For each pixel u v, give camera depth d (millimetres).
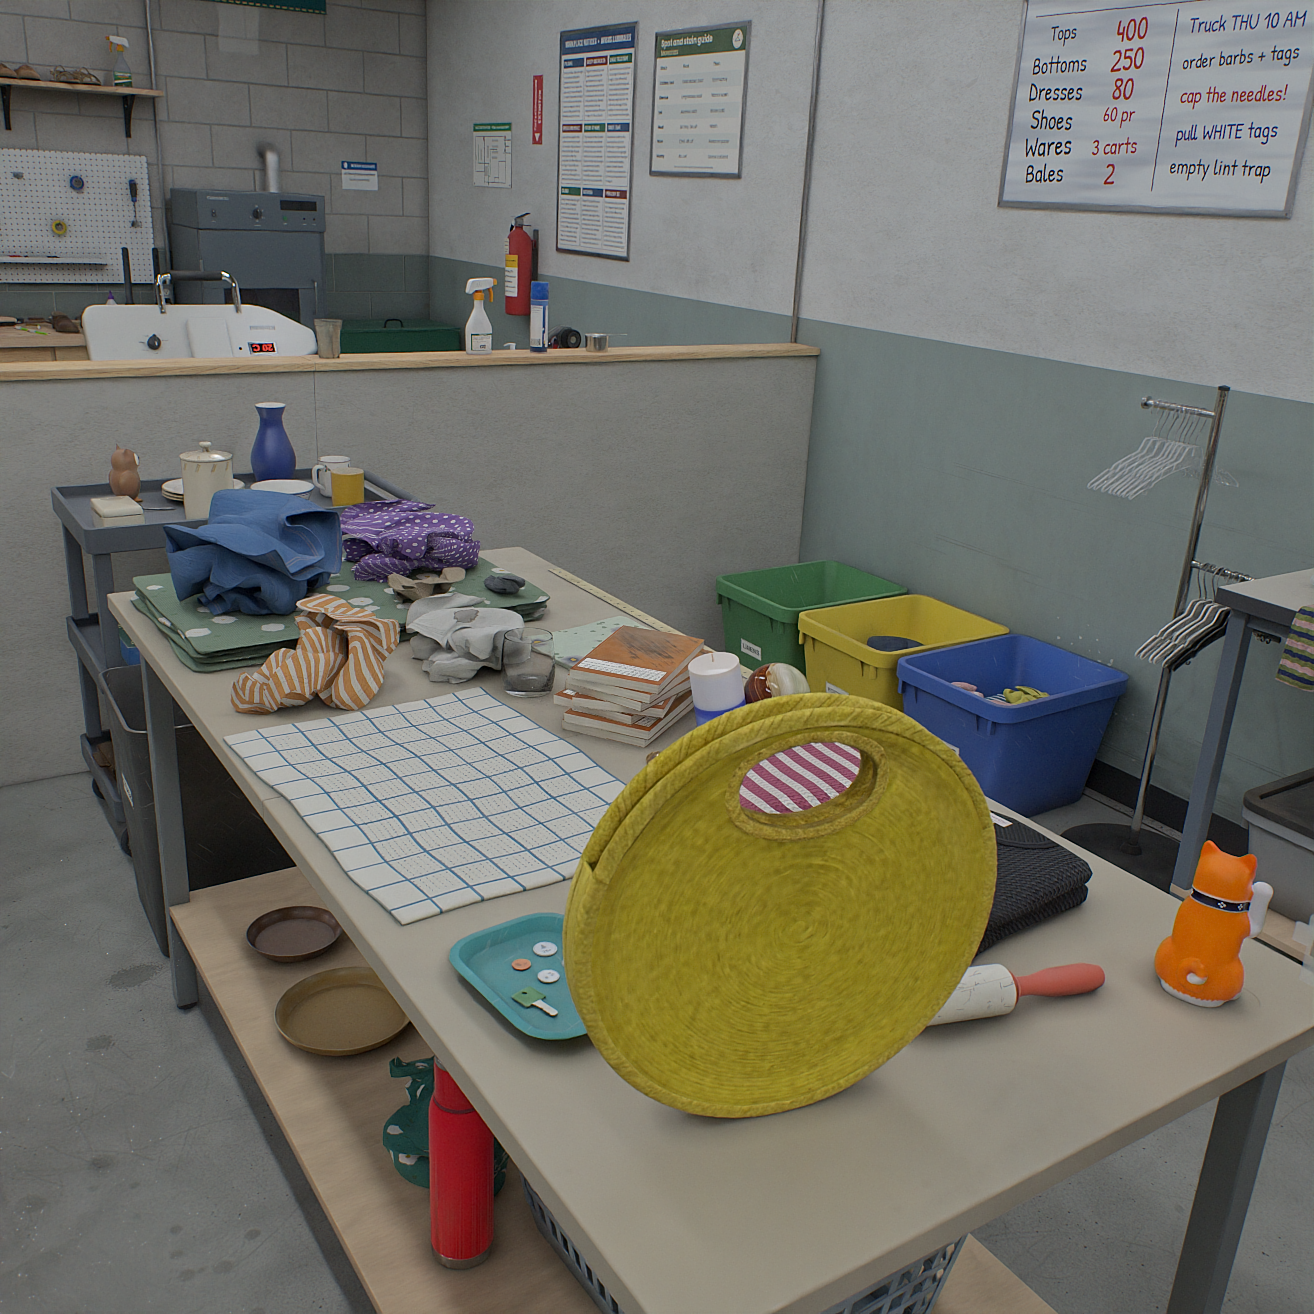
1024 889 1389
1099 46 3425
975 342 3950
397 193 7007
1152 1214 2212
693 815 974
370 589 2301
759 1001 1060
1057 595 3830
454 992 1246
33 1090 2369
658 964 1011
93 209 6205
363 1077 2074
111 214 6255
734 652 4359
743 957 1038
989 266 3859
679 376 4282
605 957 987
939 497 4177
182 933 2444
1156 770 3628
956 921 1104
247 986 2290
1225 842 3473
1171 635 3083
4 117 5904
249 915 2508
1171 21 3241
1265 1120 1371
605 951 985
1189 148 3252
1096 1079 1169
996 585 4028
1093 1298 2035
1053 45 3545
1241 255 3184
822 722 976
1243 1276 2092
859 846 1040
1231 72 3129
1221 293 3244
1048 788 3618
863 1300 1700
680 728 1886
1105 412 3589
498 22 6153
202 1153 2239
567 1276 1716
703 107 4905
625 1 5241
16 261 6013
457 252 6912
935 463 4169
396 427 3794
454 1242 1698
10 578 3345
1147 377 3460
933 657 3718
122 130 6188
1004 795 3505
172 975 2608
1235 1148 1377
